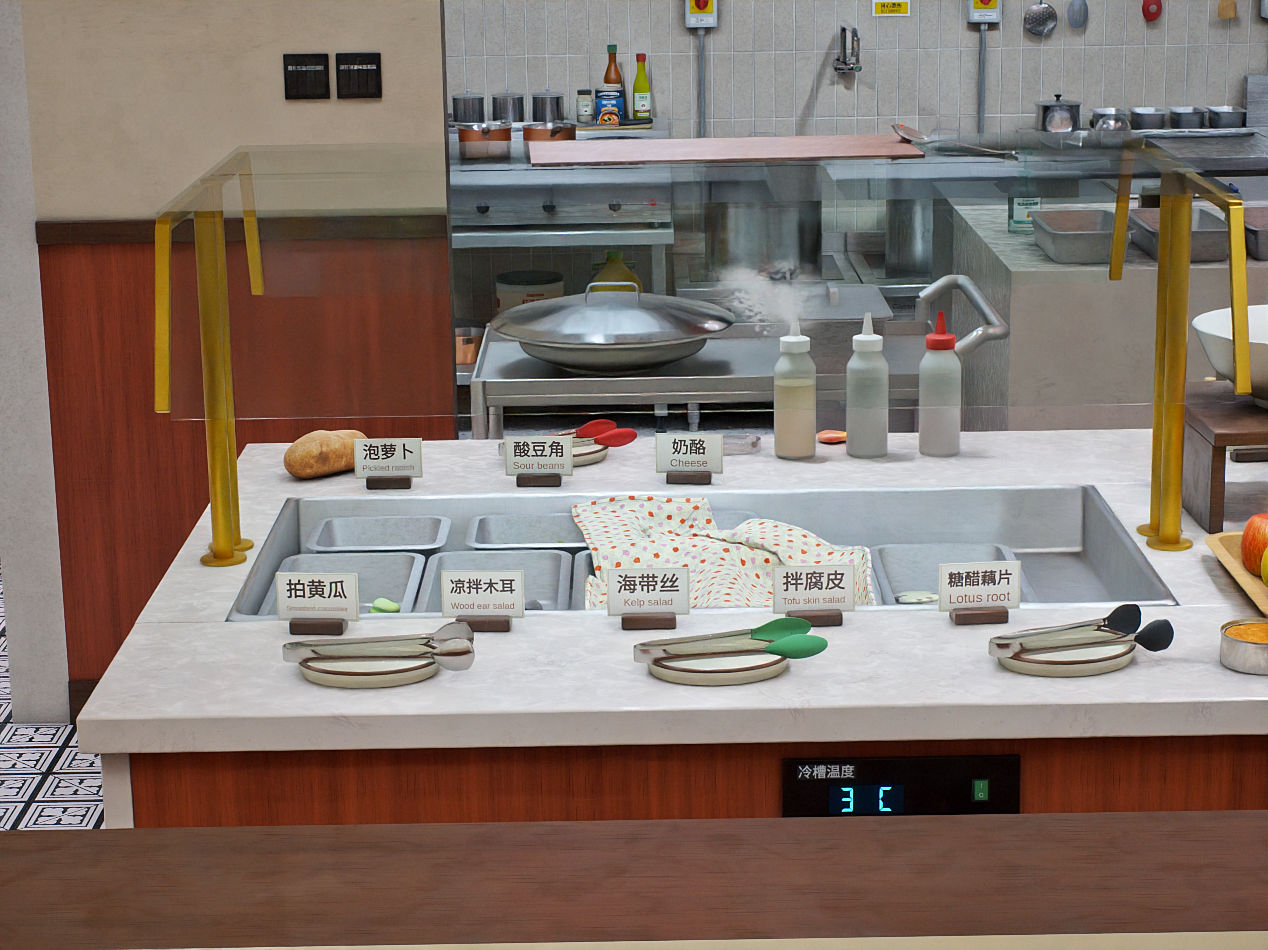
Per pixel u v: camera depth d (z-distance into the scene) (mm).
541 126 7833
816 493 3412
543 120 8151
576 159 3117
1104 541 3273
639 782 2626
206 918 1214
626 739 2583
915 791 2620
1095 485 3419
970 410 5748
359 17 4978
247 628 2858
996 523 3422
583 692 2625
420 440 3457
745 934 1186
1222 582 2970
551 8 8259
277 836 1312
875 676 2659
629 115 8340
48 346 5130
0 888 1253
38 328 5121
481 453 3654
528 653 2754
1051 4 8260
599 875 1256
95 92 5011
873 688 2622
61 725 5301
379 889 1244
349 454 3530
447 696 2620
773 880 1247
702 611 2893
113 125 5026
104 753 2586
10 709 5405
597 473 3528
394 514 3417
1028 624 2825
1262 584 2945
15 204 5062
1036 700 2578
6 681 5586
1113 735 2584
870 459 3581
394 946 1181
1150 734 2584
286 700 2616
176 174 5049
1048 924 1191
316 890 1244
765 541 3194
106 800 2629
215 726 2579
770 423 7913
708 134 8355
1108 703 2576
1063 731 2582
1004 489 3412
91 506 5208
